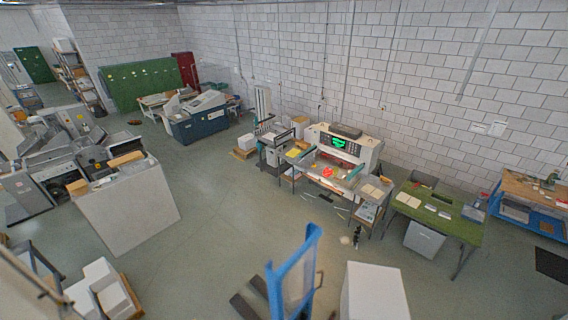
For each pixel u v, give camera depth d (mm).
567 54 3407
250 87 8714
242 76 8760
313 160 4662
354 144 4105
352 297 2460
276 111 8294
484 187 4866
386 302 2415
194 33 9711
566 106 3626
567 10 3247
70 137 5815
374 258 3785
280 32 6718
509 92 3996
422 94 4914
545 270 3578
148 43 9449
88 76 8605
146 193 3819
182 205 4865
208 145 7028
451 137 4887
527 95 3864
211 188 5322
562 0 3239
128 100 9191
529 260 3727
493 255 3809
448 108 4702
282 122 7758
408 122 5359
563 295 3270
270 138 5441
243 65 8461
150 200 3916
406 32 4639
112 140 5526
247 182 5495
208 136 7533
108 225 3543
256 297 3290
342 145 4292
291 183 5446
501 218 4476
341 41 5612
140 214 3870
